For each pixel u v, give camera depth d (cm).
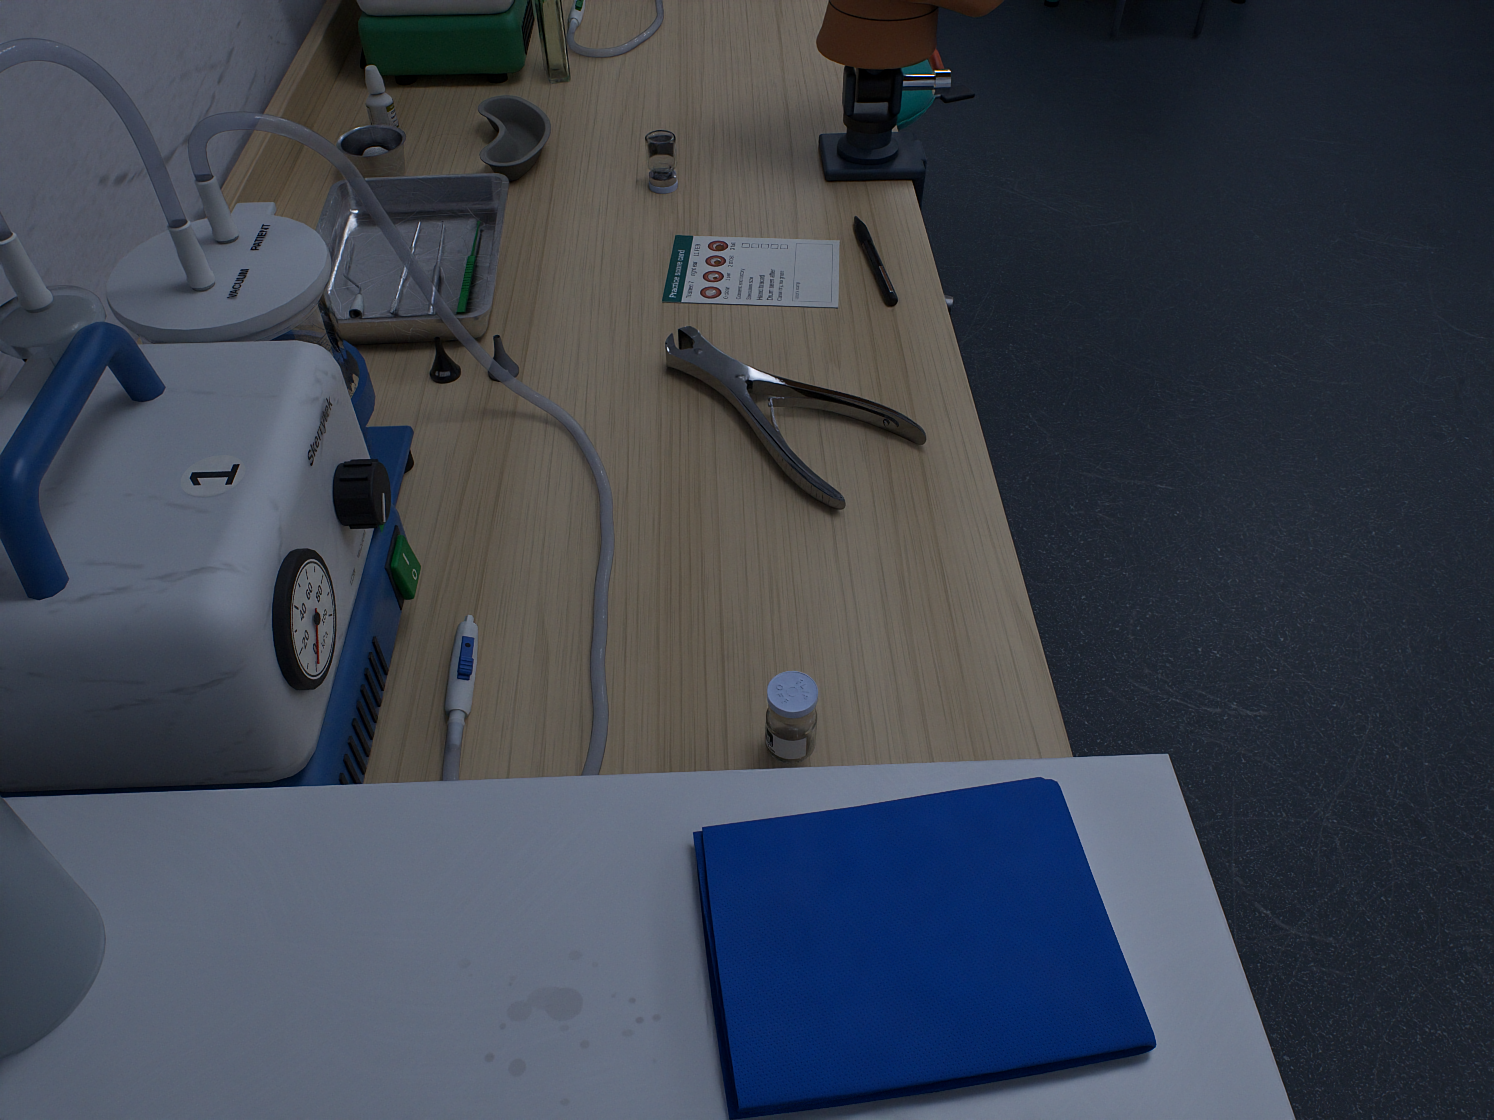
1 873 43.7
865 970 39.6
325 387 57.6
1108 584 175.1
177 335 60.0
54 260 75.4
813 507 77.8
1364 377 210.8
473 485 79.3
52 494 50.3
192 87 96.5
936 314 93.5
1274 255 239.5
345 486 57.5
